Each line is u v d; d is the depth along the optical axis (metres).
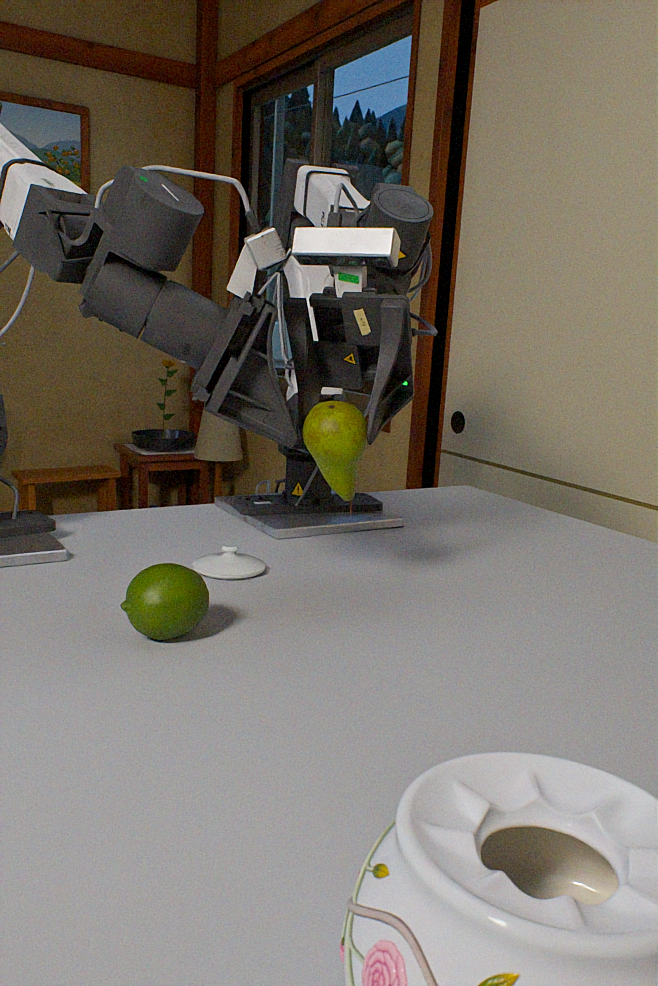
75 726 0.528
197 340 0.672
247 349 0.667
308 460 1.078
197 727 0.535
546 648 0.702
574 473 1.711
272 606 0.764
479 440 1.962
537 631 0.740
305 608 0.764
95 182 2.934
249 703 0.572
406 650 0.680
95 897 0.378
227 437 2.775
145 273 0.663
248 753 0.508
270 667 0.632
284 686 0.601
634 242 1.553
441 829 0.322
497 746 0.534
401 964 0.288
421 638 0.708
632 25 1.535
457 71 1.909
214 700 0.574
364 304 0.724
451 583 0.863
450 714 0.573
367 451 2.277
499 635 0.725
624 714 0.590
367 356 0.787
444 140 1.930
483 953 0.273
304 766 0.497
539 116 1.743
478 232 1.926
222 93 2.978
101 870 0.396
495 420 1.910
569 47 1.665
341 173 1.003
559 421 1.739
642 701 0.612
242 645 0.671
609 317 1.612
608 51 1.584
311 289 1.063
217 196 3.069
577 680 0.642
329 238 0.704
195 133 3.061
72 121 2.848
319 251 0.704
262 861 0.409
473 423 1.978
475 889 0.289
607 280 1.612
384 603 0.790
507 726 0.561
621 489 1.609
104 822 0.433
